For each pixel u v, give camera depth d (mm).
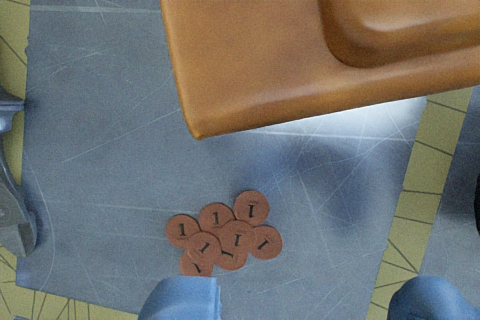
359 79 91
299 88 93
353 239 194
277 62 93
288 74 93
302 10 91
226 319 210
